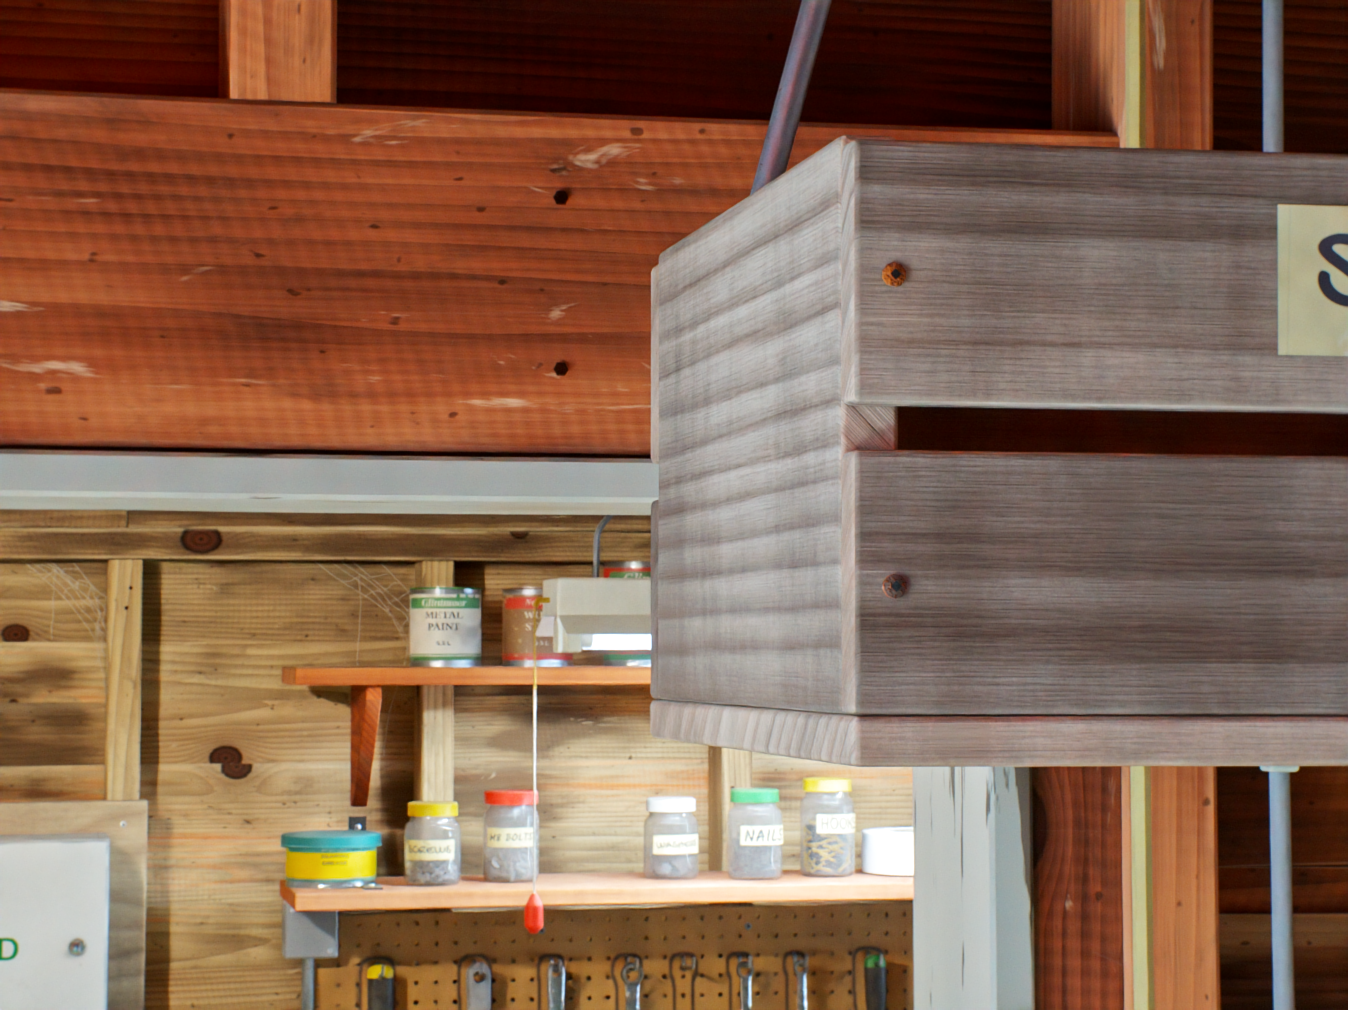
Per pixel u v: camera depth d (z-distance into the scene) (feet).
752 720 2.601
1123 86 4.176
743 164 4.064
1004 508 2.309
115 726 12.711
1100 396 2.330
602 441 4.005
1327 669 2.356
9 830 12.534
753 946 13.135
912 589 2.291
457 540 13.045
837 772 13.654
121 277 3.886
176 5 4.226
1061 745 2.309
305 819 13.166
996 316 2.316
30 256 3.864
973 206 2.316
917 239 2.306
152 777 13.030
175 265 3.901
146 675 13.054
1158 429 3.131
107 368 3.877
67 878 12.090
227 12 4.015
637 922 13.035
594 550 11.545
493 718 13.347
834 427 2.341
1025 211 2.325
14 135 3.867
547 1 4.332
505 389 3.982
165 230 3.901
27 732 12.939
